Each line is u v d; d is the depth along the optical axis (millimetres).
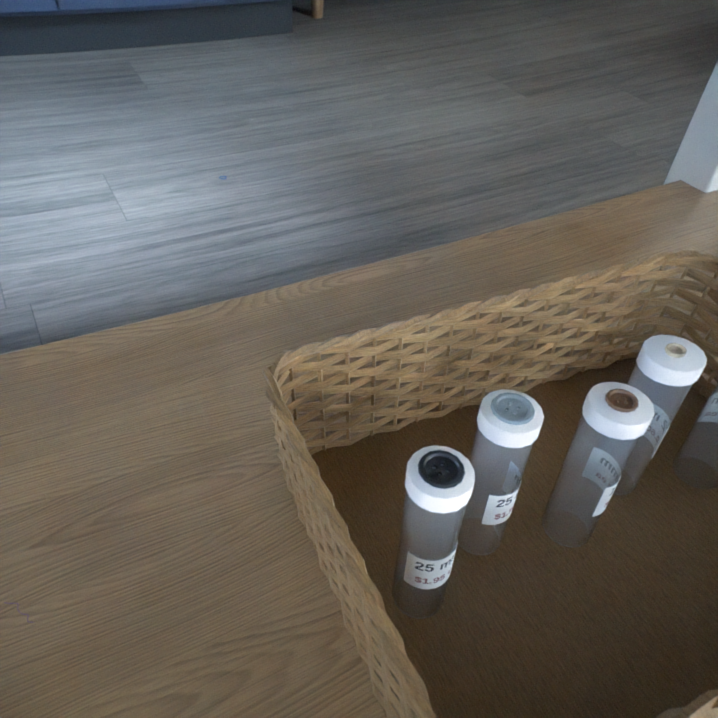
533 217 1232
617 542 466
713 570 455
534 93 1651
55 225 1149
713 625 428
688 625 427
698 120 827
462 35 1940
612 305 549
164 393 561
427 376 508
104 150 1355
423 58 1806
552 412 553
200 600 430
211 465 507
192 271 1072
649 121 1540
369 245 1148
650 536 471
